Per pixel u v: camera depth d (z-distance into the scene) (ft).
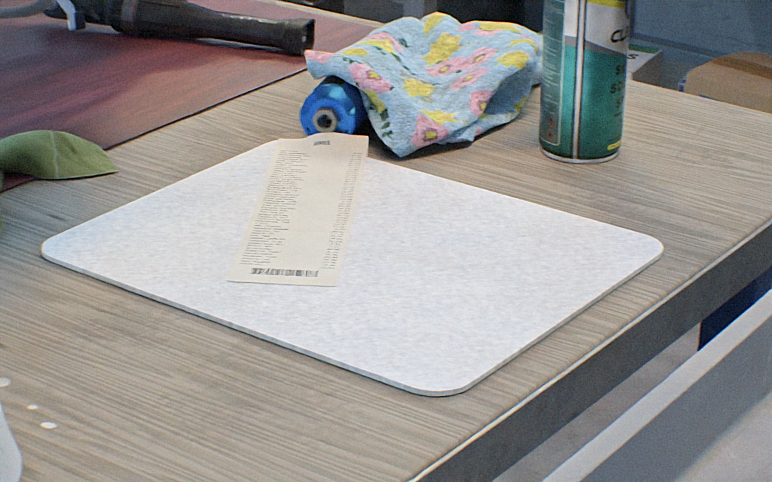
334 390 3.221
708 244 3.832
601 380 3.434
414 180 4.114
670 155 4.322
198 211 3.935
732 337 3.135
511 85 4.526
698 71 9.658
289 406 3.165
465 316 3.470
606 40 4.138
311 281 3.605
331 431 3.085
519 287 3.593
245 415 3.133
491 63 4.492
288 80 4.804
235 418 3.123
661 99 4.701
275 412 3.144
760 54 9.959
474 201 4.003
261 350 3.362
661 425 2.913
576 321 3.486
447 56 4.710
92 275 3.643
